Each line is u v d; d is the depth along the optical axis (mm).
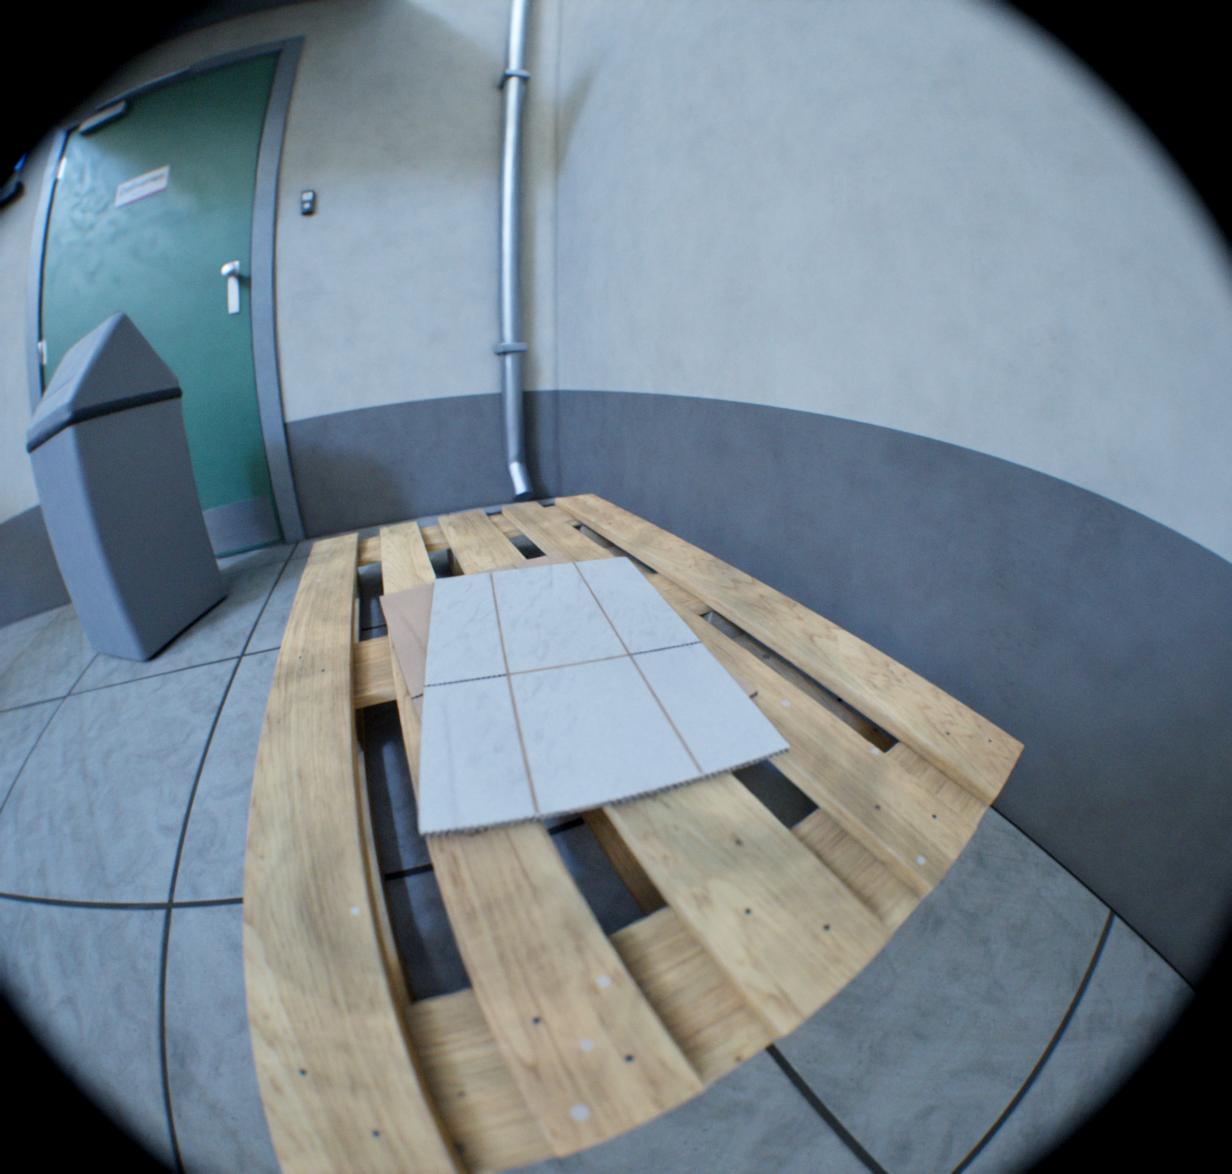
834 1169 107
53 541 532
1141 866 187
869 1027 232
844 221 450
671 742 407
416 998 282
